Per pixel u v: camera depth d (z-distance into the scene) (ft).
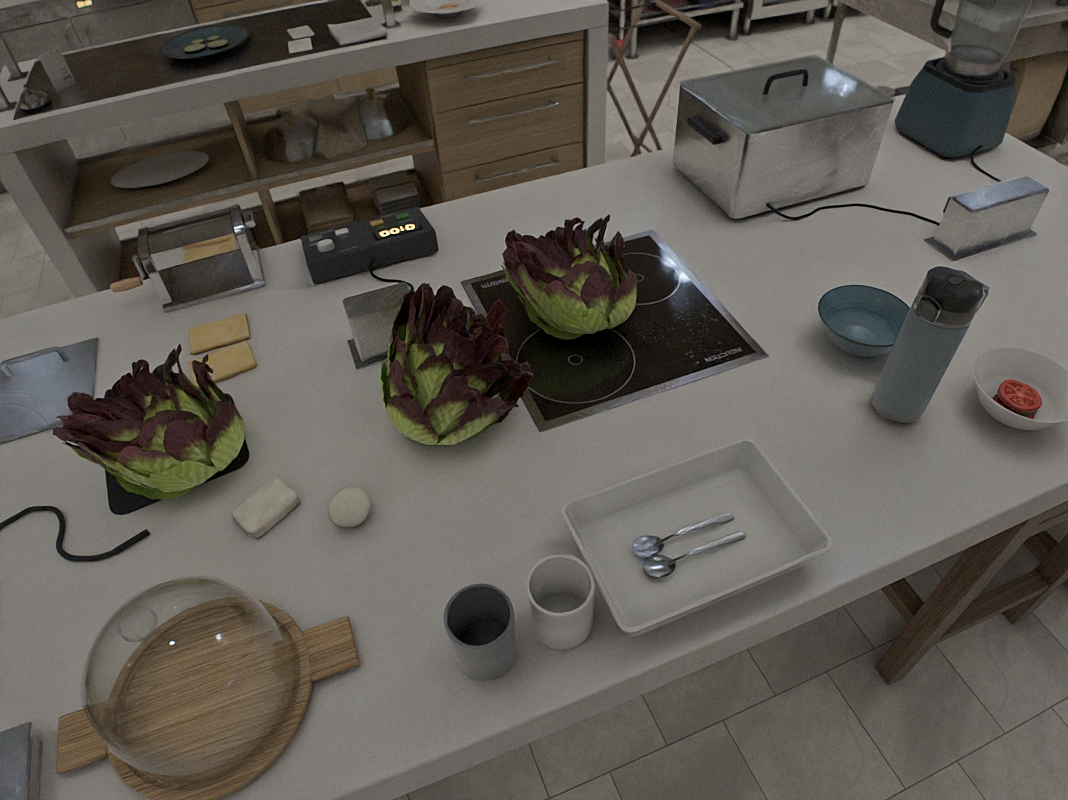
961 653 5.674
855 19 15.533
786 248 4.568
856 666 5.658
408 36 7.554
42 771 2.541
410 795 5.161
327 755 2.557
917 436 3.450
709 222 4.810
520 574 3.040
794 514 3.044
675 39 15.024
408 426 3.339
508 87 8.369
